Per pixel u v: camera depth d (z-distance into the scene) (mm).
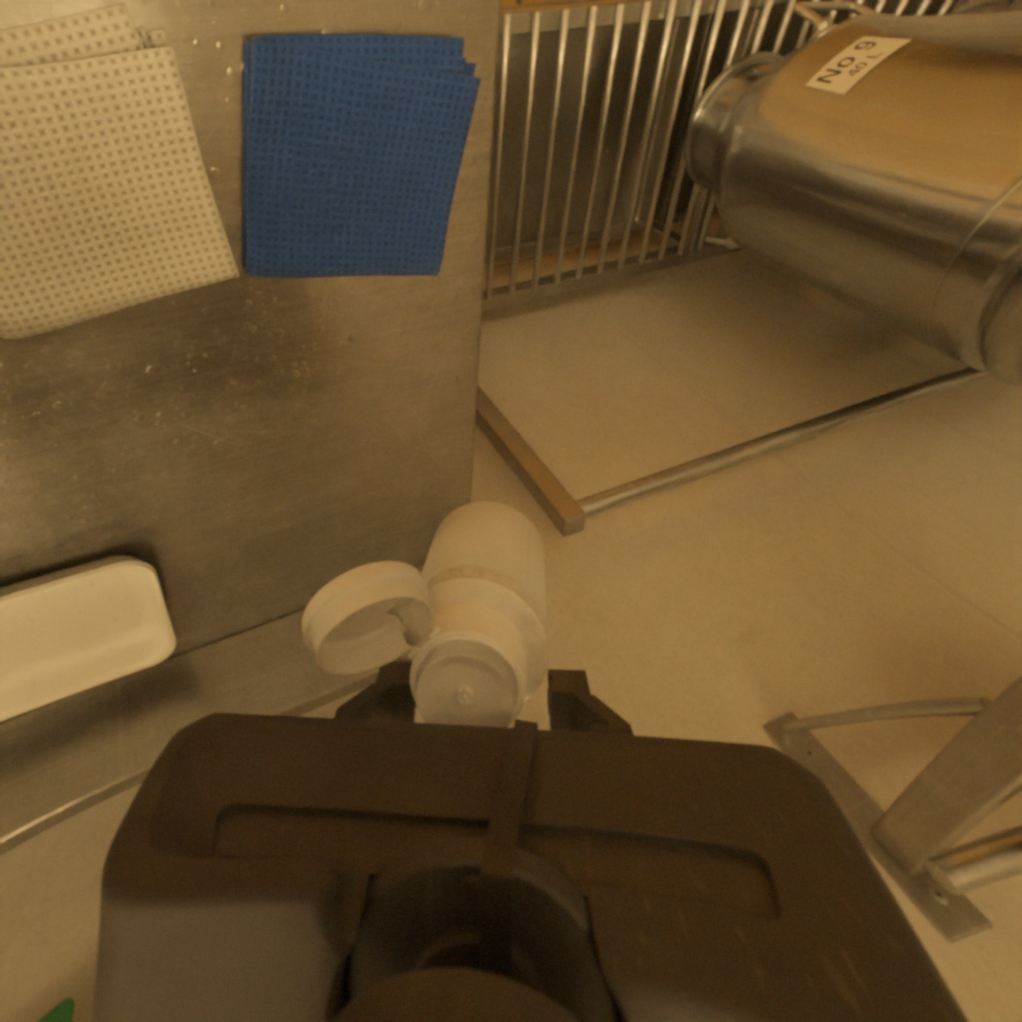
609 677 738
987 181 777
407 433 643
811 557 866
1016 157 766
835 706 717
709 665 749
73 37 365
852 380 1163
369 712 241
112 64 375
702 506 934
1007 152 772
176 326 487
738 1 1102
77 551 562
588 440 1041
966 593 831
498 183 1092
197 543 612
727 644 769
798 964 158
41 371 466
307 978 158
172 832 181
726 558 864
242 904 158
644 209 1468
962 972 587
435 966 162
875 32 950
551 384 1155
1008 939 606
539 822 185
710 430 1060
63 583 537
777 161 972
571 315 1335
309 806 192
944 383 1030
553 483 856
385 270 518
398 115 456
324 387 571
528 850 180
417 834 185
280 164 442
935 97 839
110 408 502
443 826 188
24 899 600
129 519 566
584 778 200
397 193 487
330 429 600
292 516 642
